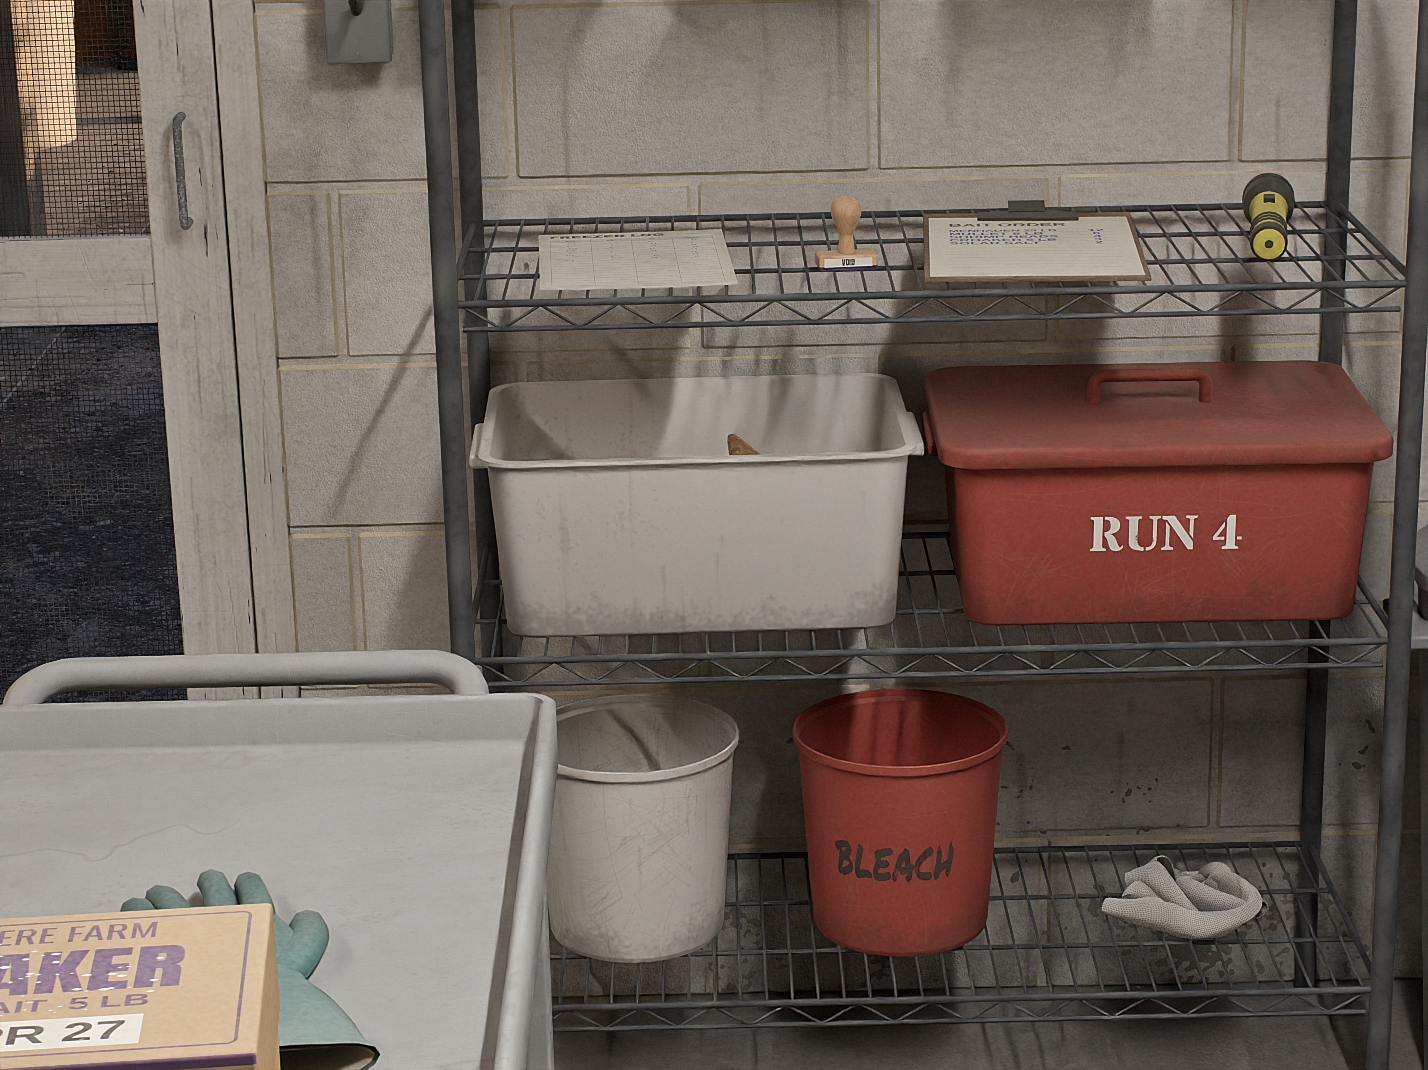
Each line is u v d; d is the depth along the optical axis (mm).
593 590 3182
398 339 3476
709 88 3389
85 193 8615
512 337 3476
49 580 5319
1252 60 3384
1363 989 3272
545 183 3425
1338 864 3682
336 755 2366
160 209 3429
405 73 3382
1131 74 3389
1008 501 3154
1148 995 3272
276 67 3379
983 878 3389
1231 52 3384
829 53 3378
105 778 2332
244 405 3499
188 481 3527
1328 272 3426
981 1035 3615
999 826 3665
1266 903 3435
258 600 3571
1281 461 3118
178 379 3490
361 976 1995
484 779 2313
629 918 3346
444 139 2977
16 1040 1615
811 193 3428
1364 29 3374
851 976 3725
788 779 3645
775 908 3696
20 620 5119
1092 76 3390
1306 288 3036
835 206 3107
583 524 3154
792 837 3672
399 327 3472
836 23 3368
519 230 3351
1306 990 3272
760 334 3477
